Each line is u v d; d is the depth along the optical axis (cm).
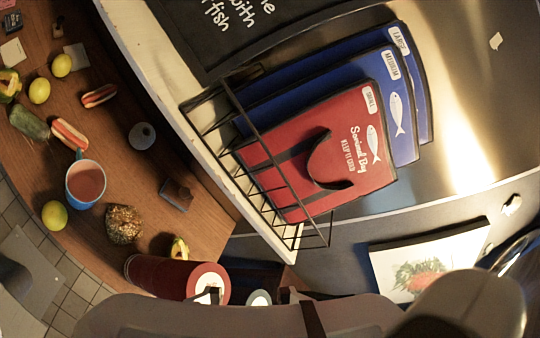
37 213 23.6
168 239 54.7
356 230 67.1
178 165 64.8
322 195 42.4
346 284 98.2
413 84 31.5
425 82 30.9
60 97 30.7
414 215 55.5
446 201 48.4
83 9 31.1
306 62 33.0
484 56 21.6
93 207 37.4
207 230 68.8
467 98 29.5
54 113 29.4
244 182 40.0
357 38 28.9
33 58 20.1
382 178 40.2
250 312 10.7
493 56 20.3
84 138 35.4
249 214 39.0
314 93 33.5
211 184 71.1
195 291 24.9
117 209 41.4
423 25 24.4
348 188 41.7
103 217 39.3
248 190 40.4
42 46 21.7
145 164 53.9
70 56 28.5
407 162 40.2
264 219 41.7
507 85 21.9
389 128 35.8
